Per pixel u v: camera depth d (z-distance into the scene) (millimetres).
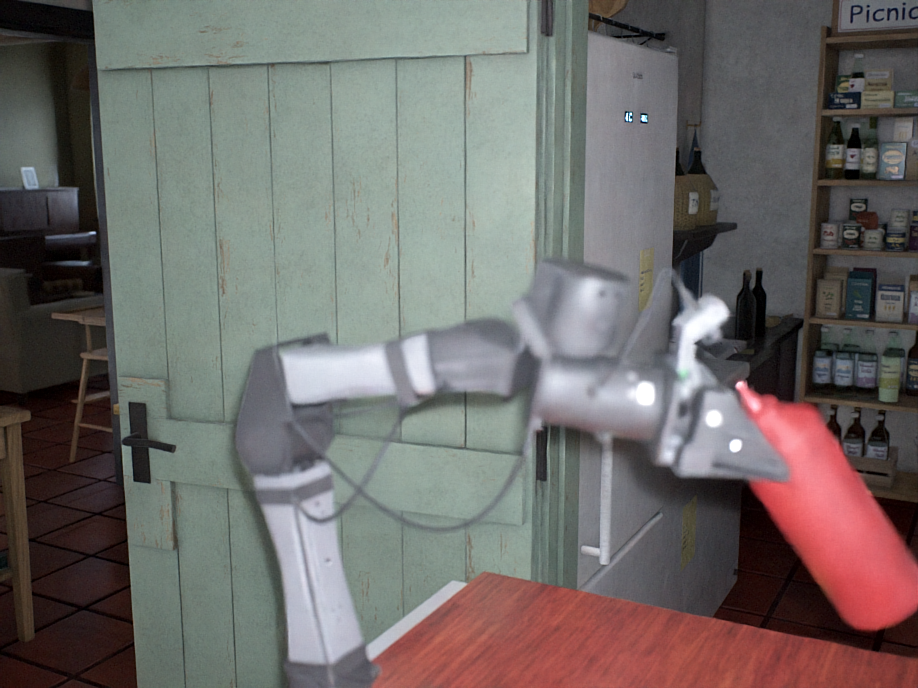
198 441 2046
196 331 2021
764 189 4958
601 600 1556
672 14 4509
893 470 4630
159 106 1963
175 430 2061
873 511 846
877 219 4544
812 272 4558
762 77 4879
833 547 840
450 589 1605
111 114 2004
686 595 3133
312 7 1799
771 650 1398
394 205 1826
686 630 1457
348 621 1038
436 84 1760
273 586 2062
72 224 11144
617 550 2341
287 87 1860
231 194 1940
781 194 4923
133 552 2174
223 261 1972
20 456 3301
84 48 11096
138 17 1927
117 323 2086
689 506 3069
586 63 1865
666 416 805
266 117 1886
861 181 4389
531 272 1758
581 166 1886
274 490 1001
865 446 4837
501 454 1819
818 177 4488
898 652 3304
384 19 1756
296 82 1852
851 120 4722
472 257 1791
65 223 11051
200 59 1895
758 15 4842
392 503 1914
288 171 1889
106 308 4840
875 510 849
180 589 2151
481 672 1341
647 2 4209
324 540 1022
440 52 1731
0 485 5010
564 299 803
